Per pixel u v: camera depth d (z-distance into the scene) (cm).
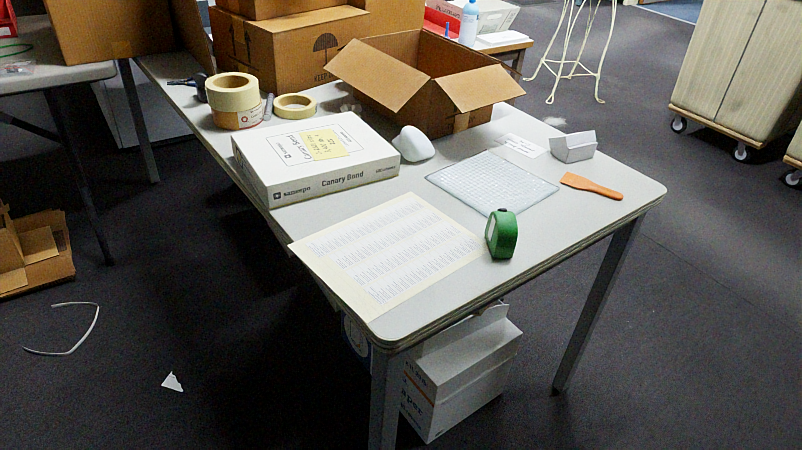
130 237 193.5
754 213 240.4
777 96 250.7
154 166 217.8
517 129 125.2
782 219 238.1
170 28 147.1
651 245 213.9
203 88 122.4
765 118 258.6
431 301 75.9
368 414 141.3
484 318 131.2
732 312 184.5
